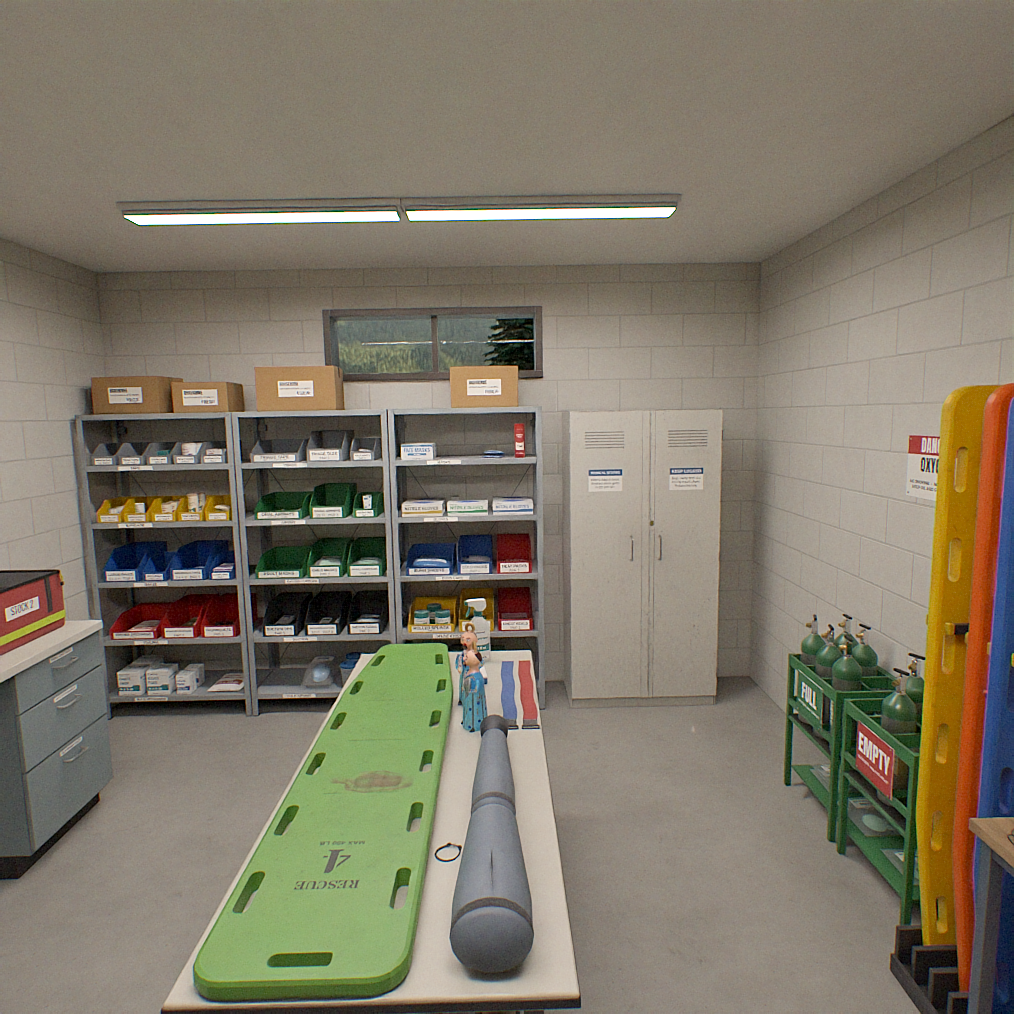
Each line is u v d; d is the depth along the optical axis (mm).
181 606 4363
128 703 4385
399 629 4108
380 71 1849
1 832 2677
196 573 4063
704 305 4328
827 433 3480
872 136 2349
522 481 4457
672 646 4128
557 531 4504
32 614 2841
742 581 4568
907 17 1637
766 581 4319
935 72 1908
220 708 4284
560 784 3331
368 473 4434
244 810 3156
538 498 4017
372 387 4363
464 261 4131
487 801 1686
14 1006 2110
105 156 2401
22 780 2653
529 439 4422
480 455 4327
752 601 4567
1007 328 2239
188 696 4145
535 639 4593
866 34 1708
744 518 4512
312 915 1374
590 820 3030
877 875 2636
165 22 1602
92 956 2304
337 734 2163
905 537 2828
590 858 2770
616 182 2771
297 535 4480
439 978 1268
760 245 3865
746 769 3438
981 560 1774
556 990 1237
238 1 1528
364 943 1298
